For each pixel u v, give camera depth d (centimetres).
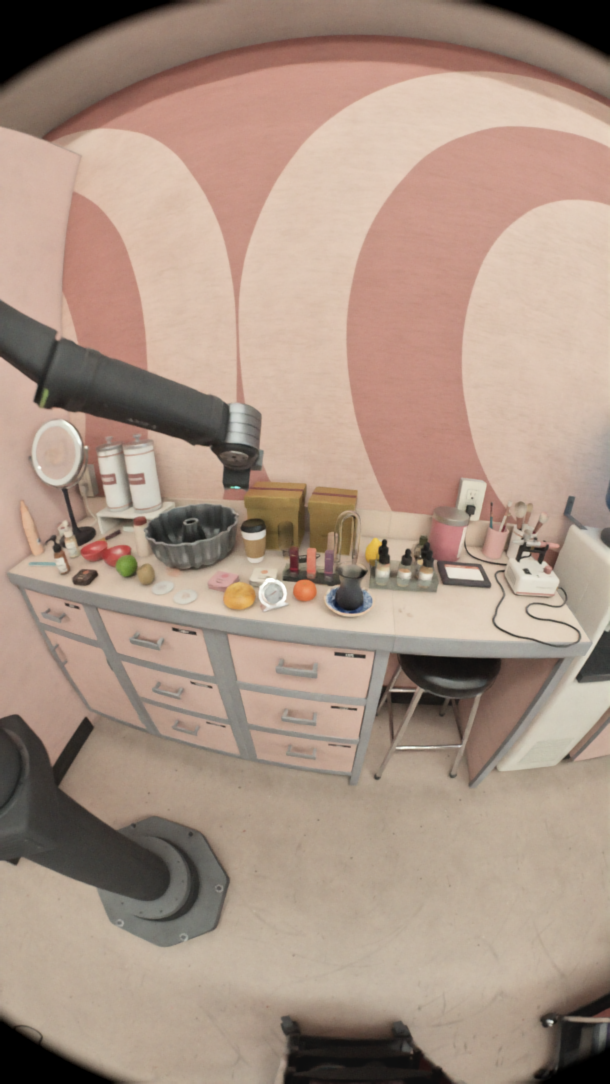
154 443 96.2
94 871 34.6
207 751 113.7
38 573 75.2
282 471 96.4
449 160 44.5
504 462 86.0
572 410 74.8
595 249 48.6
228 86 29.7
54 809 28.9
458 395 79.4
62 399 24.5
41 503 87.4
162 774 101.5
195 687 85.3
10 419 67.8
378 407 84.2
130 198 54.2
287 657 73.3
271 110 38.1
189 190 54.6
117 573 78.2
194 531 83.4
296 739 91.6
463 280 63.8
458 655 66.8
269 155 48.6
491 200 49.4
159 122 36.7
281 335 77.3
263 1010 30.2
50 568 77.9
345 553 90.2
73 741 98.6
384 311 71.3
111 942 39.3
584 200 40.3
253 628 66.8
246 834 85.9
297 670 70.0
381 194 54.0
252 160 49.6
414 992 35.6
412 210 55.5
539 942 41.0
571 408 74.6
